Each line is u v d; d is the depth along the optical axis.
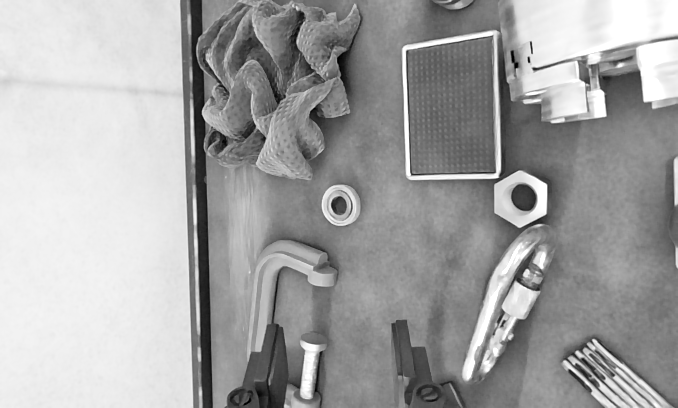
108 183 0.483
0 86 0.401
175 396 0.571
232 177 0.473
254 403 0.201
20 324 0.428
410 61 0.353
